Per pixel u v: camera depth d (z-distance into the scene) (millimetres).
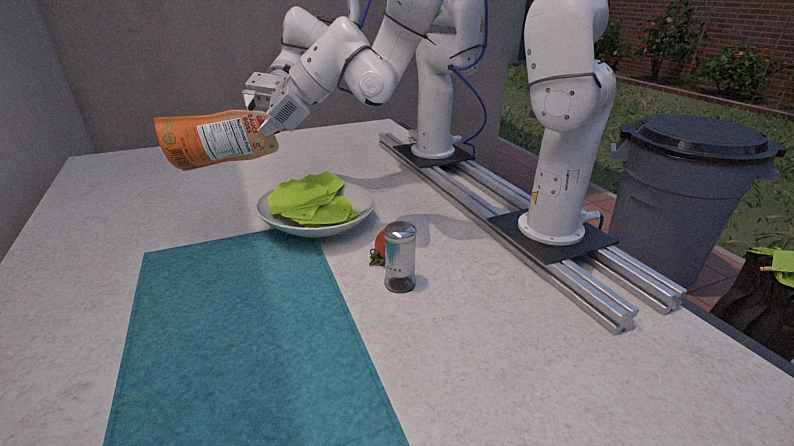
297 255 805
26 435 485
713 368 578
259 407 515
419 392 540
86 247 831
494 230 869
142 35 1716
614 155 1921
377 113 2289
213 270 761
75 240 854
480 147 2680
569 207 740
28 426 495
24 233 876
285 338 615
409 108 2350
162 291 708
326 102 2149
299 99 704
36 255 806
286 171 1178
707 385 553
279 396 529
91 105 1762
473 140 2632
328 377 555
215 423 495
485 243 855
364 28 2048
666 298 658
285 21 871
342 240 861
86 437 483
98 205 989
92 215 946
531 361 586
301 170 1185
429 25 687
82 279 741
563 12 549
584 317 665
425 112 1101
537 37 581
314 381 549
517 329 641
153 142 1922
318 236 807
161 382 546
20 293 707
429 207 993
